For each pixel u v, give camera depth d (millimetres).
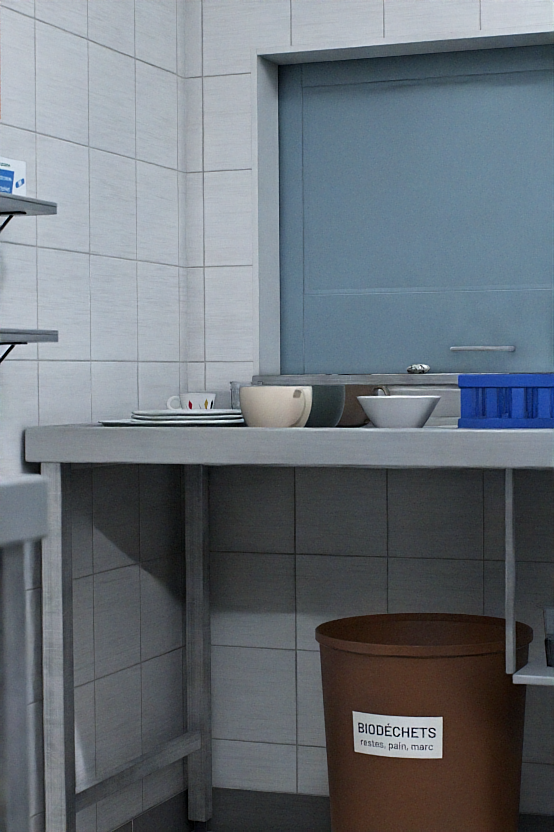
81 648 3063
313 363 3546
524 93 3371
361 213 3503
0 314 2789
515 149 3381
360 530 3379
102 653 3142
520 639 2814
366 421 3127
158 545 3374
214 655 3504
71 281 3024
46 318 2937
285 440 2672
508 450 2541
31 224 2886
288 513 3434
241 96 3445
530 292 3373
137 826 3265
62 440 2817
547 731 3252
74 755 2890
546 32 3217
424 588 3334
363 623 3086
